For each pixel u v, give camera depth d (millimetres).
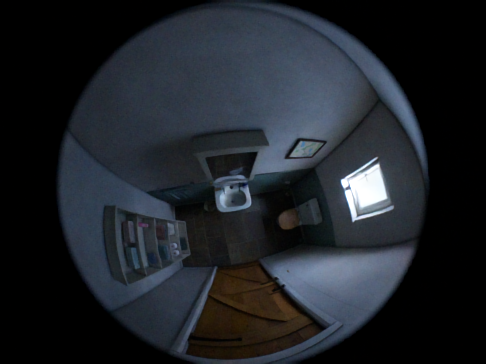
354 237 835
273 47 190
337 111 538
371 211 681
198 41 127
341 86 308
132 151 548
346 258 704
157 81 236
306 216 1741
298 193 2246
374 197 668
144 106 319
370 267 273
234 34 124
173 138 623
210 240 2002
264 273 1277
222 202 1601
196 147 635
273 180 1847
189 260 1774
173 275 1229
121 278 236
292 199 2486
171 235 1577
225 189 1568
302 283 715
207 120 578
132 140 466
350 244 878
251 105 534
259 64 290
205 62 244
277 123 696
